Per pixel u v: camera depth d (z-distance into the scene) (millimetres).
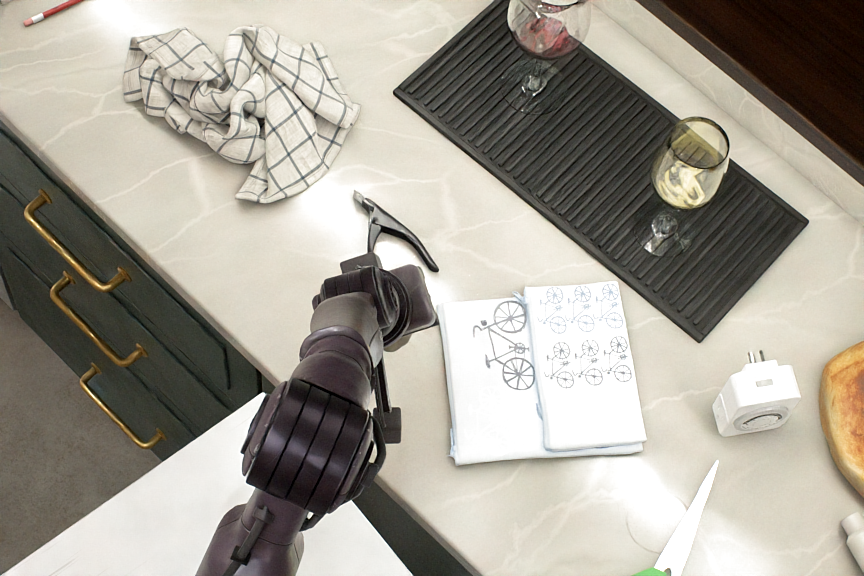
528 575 1608
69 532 1578
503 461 1658
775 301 1756
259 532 1029
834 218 1805
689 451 1675
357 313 1167
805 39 1331
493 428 1660
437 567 1758
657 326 1734
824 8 1346
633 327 1732
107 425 2617
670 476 1662
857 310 1758
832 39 1333
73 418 2618
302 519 1036
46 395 2632
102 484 2574
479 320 1714
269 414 992
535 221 1779
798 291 1763
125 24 1855
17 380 2640
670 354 1721
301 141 1777
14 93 1807
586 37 1887
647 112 1838
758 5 1342
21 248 2218
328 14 1878
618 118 1833
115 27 1852
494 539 1622
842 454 1652
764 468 1672
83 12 1859
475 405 1669
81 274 1853
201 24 1861
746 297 1756
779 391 1613
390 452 1654
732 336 1735
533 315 1709
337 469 988
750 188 1805
